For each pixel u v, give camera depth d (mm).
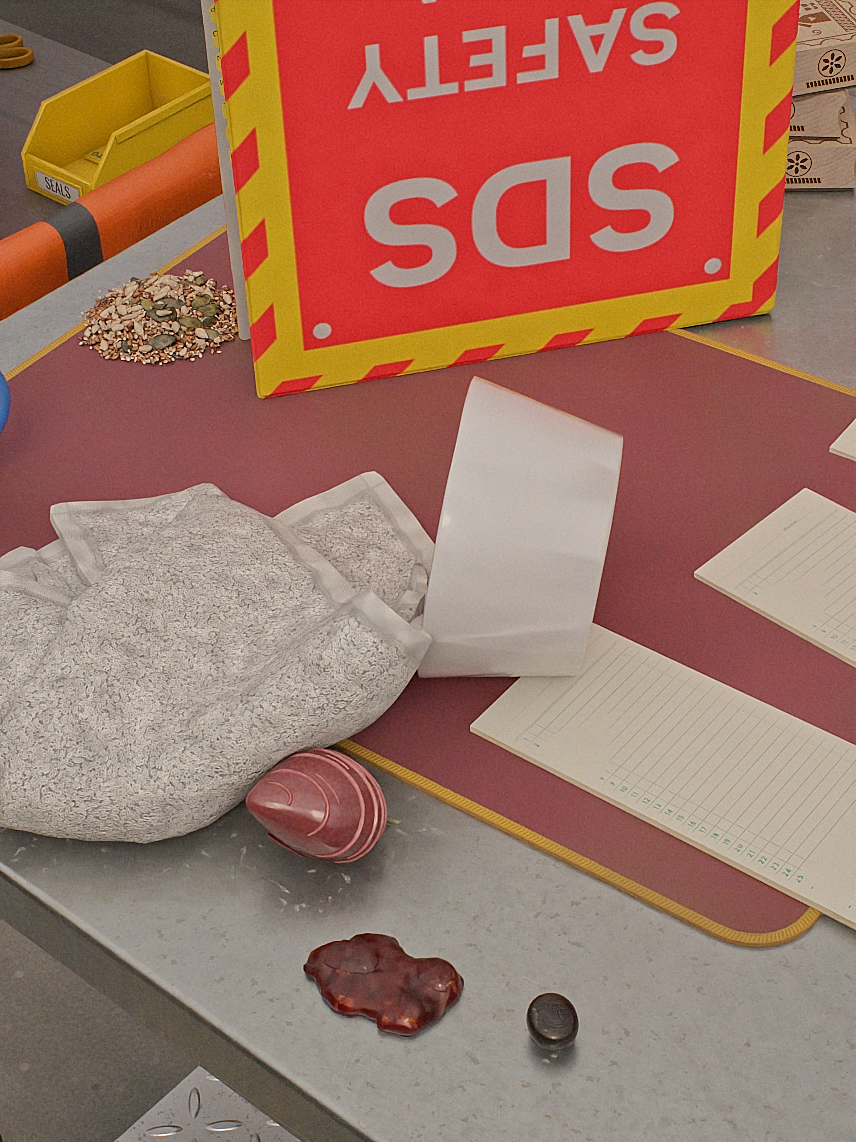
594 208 965
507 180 945
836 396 975
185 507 895
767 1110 680
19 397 999
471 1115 683
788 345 1012
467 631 775
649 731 807
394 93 904
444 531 758
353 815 746
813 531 896
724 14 918
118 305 1042
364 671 753
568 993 719
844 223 1095
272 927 747
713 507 915
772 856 756
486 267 972
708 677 829
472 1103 687
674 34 919
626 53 919
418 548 889
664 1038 704
